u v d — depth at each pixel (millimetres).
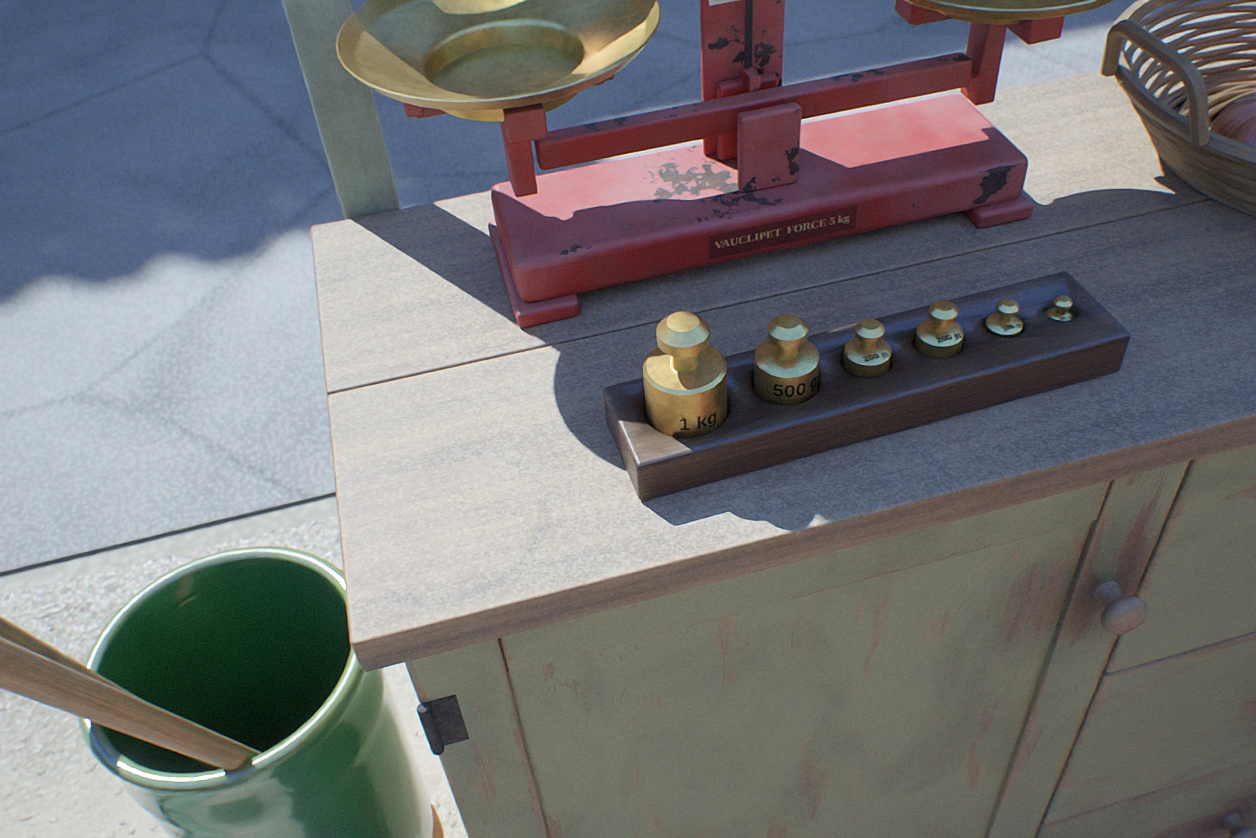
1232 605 848
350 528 644
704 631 697
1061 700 880
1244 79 938
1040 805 1013
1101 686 885
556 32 726
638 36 675
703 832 884
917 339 676
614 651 686
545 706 706
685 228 757
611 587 610
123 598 1770
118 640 1062
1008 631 797
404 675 1630
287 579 1132
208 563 1111
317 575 1101
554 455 676
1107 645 838
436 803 1480
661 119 748
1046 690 862
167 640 1125
